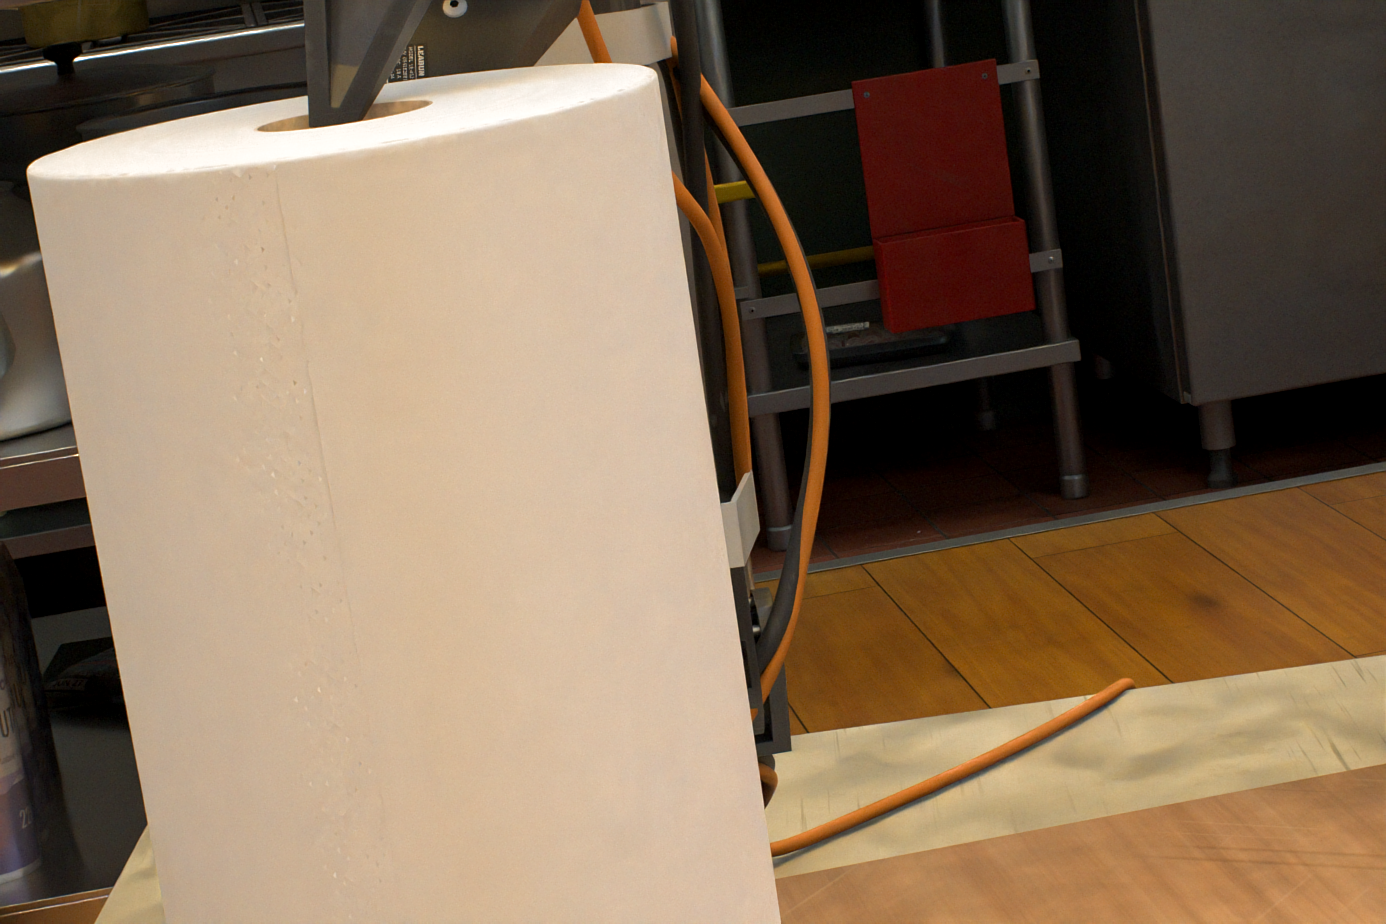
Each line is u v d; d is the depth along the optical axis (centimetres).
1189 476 455.5
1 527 436.6
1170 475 457.7
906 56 496.3
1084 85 461.0
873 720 275.7
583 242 68.5
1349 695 129.2
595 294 68.8
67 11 436.2
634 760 70.3
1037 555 321.1
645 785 70.5
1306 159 430.7
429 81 78.1
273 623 68.3
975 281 437.2
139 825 243.6
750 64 492.9
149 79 280.9
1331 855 86.2
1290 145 430.0
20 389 229.2
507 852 69.2
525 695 68.7
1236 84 427.4
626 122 69.7
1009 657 288.2
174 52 417.7
